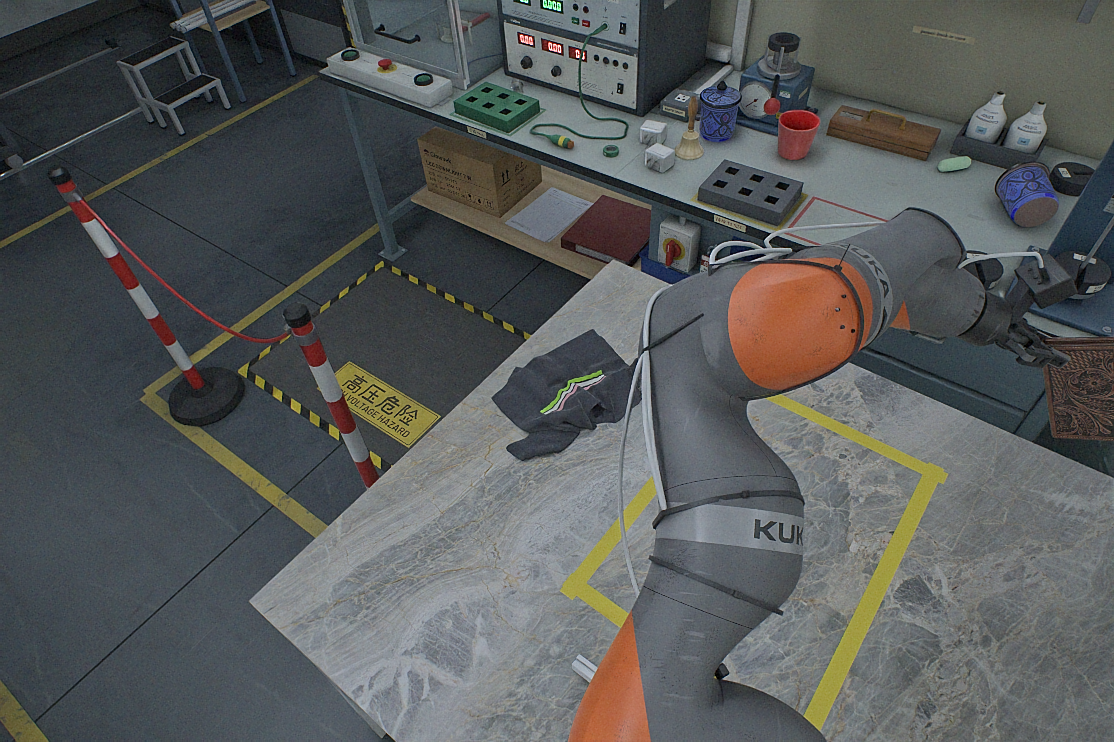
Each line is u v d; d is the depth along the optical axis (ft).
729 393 2.288
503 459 4.360
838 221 5.635
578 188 9.523
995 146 5.927
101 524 7.188
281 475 7.473
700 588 1.974
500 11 7.056
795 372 2.098
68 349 8.909
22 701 6.060
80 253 10.224
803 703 3.348
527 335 8.649
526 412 4.585
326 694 5.969
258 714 5.891
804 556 3.838
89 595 6.678
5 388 8.517
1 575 6.865
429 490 4.239
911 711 3.301
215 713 5.914
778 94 6.316
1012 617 3.564
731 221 5.748
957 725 3.252
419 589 3.826
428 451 4.430
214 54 14.444
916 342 5.514
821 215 5.697
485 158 8.684
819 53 6.829
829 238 5.501
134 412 8.161
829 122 6.380
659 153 6.134
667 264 6.426
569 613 3.695
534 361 4.770
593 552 3.916
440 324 8.841
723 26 7.232
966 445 4.255
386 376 8.308
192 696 6.015
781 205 5.604
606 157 6.417
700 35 7.095
